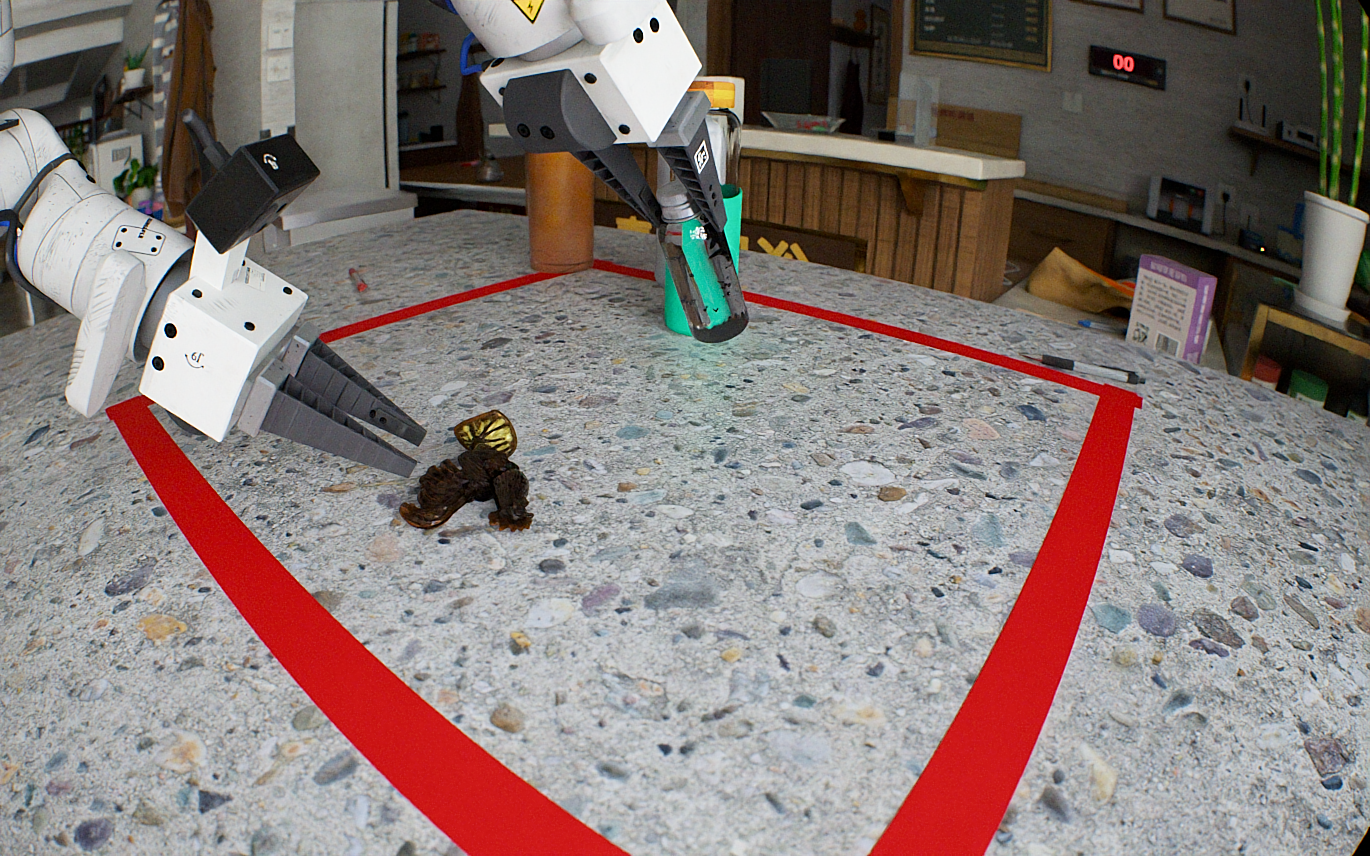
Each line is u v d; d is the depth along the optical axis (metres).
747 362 0.632
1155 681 0.266
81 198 0.274
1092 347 0.727
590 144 0.327
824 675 0.291
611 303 0.793
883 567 0.362
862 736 0.258
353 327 0.715
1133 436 0.512
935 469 0.459
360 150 2.517
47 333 0.755
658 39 0.317
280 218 1.337
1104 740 0.240
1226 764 0.211
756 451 0.479
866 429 0.514
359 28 2.301
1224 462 0.469
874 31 4.737
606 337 0.686
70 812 0.173
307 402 0.345
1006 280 1.299
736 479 0.445
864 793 0.232
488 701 0.272
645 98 0.320
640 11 0.256
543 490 0.427
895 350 0.677
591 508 0.411
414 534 0.379
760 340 0.688
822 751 0.252
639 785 0.238
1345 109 1.548
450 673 0.285
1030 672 0.283
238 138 2.045
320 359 0.371
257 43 1.776
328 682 0.271
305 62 2.186
